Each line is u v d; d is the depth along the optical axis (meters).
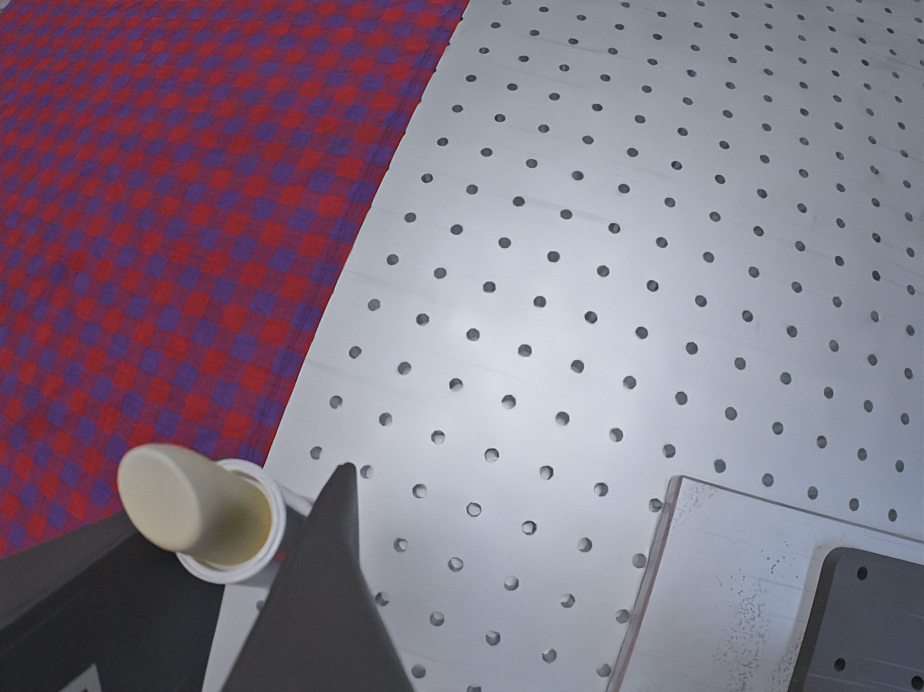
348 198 0.258
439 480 0.217
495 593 0.203
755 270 0.239
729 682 0.174
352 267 0.248
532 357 0.230
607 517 0.209
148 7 0.324
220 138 0.276
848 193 0.247
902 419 0.215
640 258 0.241
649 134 0.262
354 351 0.242
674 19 0.288
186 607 0.067
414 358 0.233
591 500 0.211
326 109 0.277
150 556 0.060
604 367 0.227
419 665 0.206
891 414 0.212
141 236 0.261
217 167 0.270
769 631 0.179
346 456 0.222
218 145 0.275
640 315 0.233
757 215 0.245
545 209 0.251
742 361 0.227
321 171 0.264
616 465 0.215
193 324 0.243
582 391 0.225
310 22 0.301
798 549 0.187
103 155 0.281
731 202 0.248
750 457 0.212
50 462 0.226
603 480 0.213
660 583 0.188
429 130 0.269
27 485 0.223
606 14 0.290
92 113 0.294
